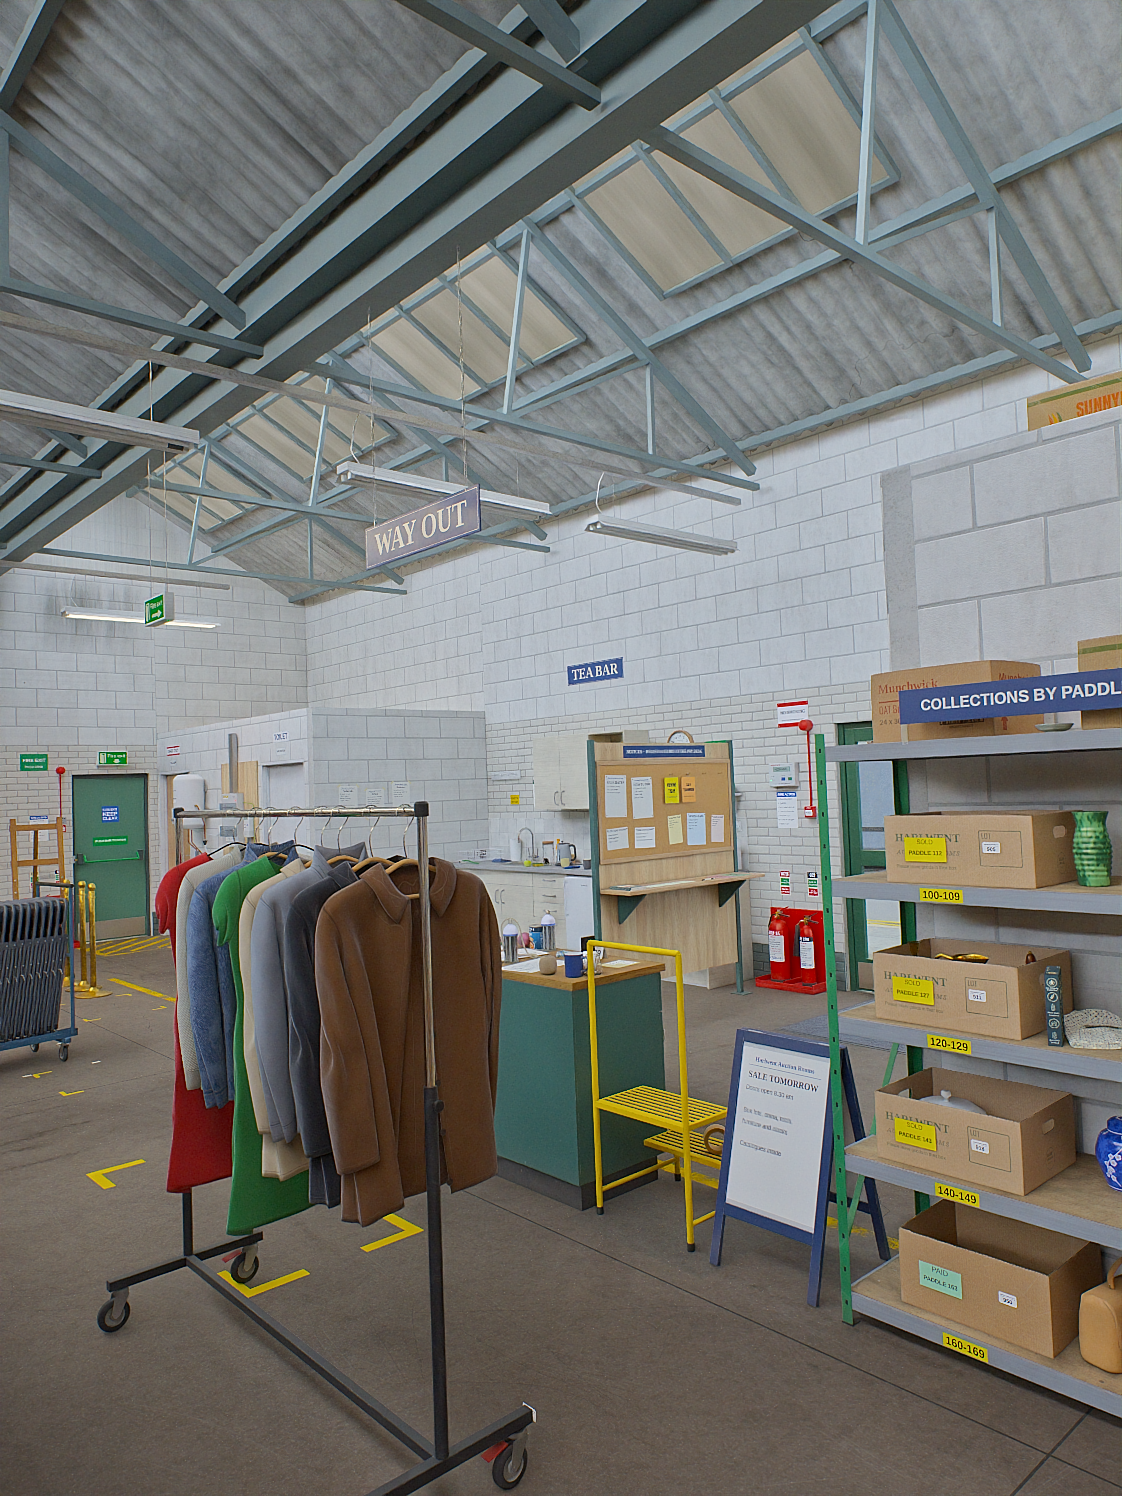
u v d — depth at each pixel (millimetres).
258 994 2511
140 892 12858
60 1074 6415
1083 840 2775
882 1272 3260
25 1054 6966
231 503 12173
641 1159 4292
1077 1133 3121
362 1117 2298
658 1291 3395
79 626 12485
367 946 2393
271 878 2650
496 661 11269
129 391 6822
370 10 3853
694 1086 5656
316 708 10033
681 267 7004
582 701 10234
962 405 7286
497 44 3316
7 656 11934
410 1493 2274
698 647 9111
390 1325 3243
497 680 11255
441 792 10970
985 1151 2866
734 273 6954
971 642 3369
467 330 8243
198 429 6399
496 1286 3471
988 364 6888
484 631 11429
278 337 5552
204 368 5368
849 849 8032
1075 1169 2967
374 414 6069
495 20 3723
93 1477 2566
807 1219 3350
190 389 6319
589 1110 4113
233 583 13840
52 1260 3798
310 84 4215
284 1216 2775
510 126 3923
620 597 9837
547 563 10633
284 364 5484
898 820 3071
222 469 11588
